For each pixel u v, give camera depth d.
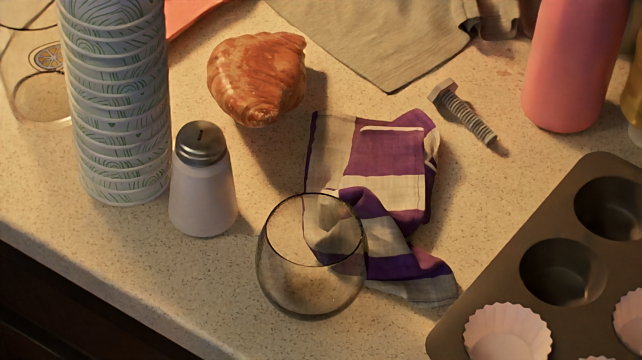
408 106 1.434
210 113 1.421
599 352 1.244
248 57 1.389
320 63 1.462
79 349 1.491
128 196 1.346
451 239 1.345
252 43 1.407
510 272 1.287
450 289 1.307
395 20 1.493
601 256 1.300
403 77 1.452
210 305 1.296
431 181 1.361
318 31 1.483
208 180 1.277
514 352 1.274
